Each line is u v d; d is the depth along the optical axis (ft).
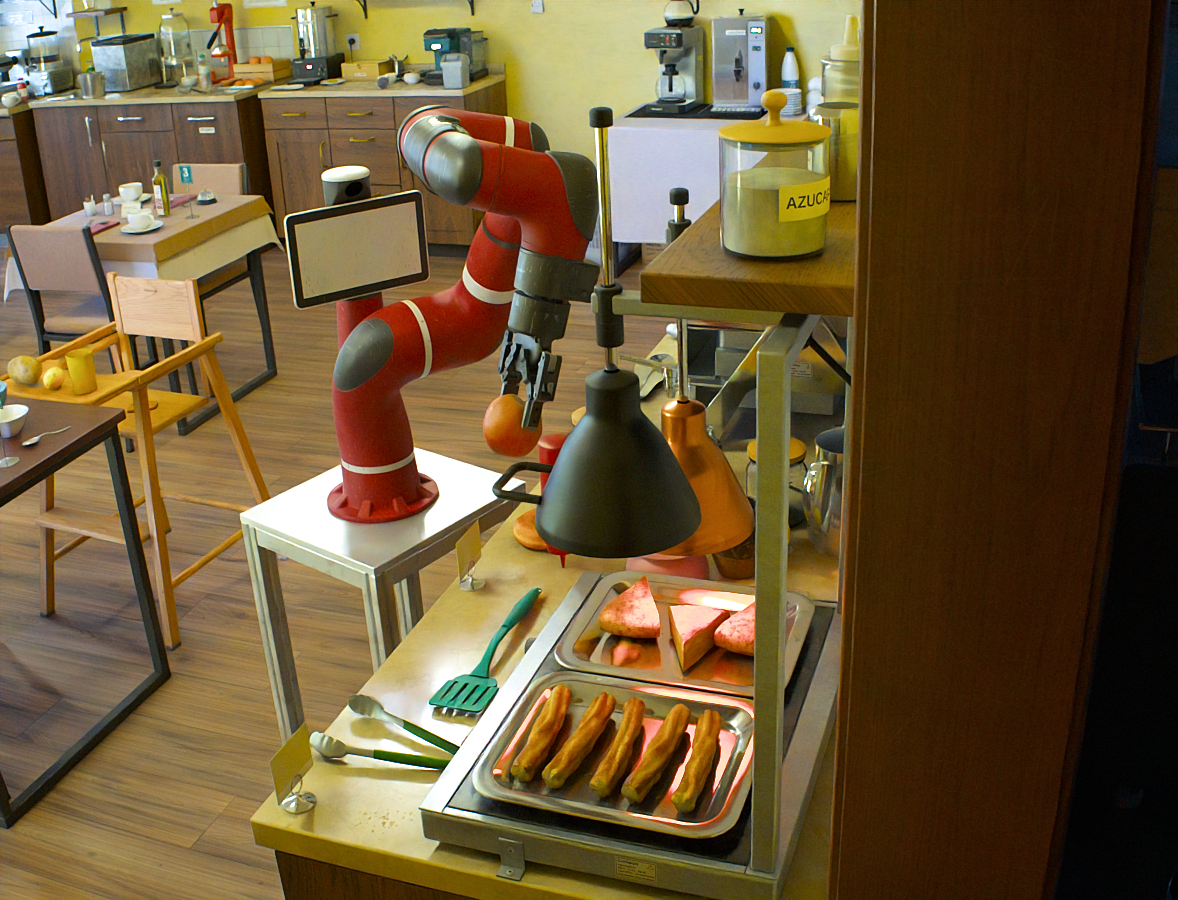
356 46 23.320
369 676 10.827
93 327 15.139
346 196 7.039
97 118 23.406
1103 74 2.205
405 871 4.601
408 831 4.697
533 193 5.163
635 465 4.080
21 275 14.975
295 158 22.646
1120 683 4.303
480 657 5.753
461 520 7.601
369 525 7.559
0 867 8.677
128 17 24.663
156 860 8.762
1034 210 2.343
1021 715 2.776
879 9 2.290
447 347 7.246
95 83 23.273
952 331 2.489
